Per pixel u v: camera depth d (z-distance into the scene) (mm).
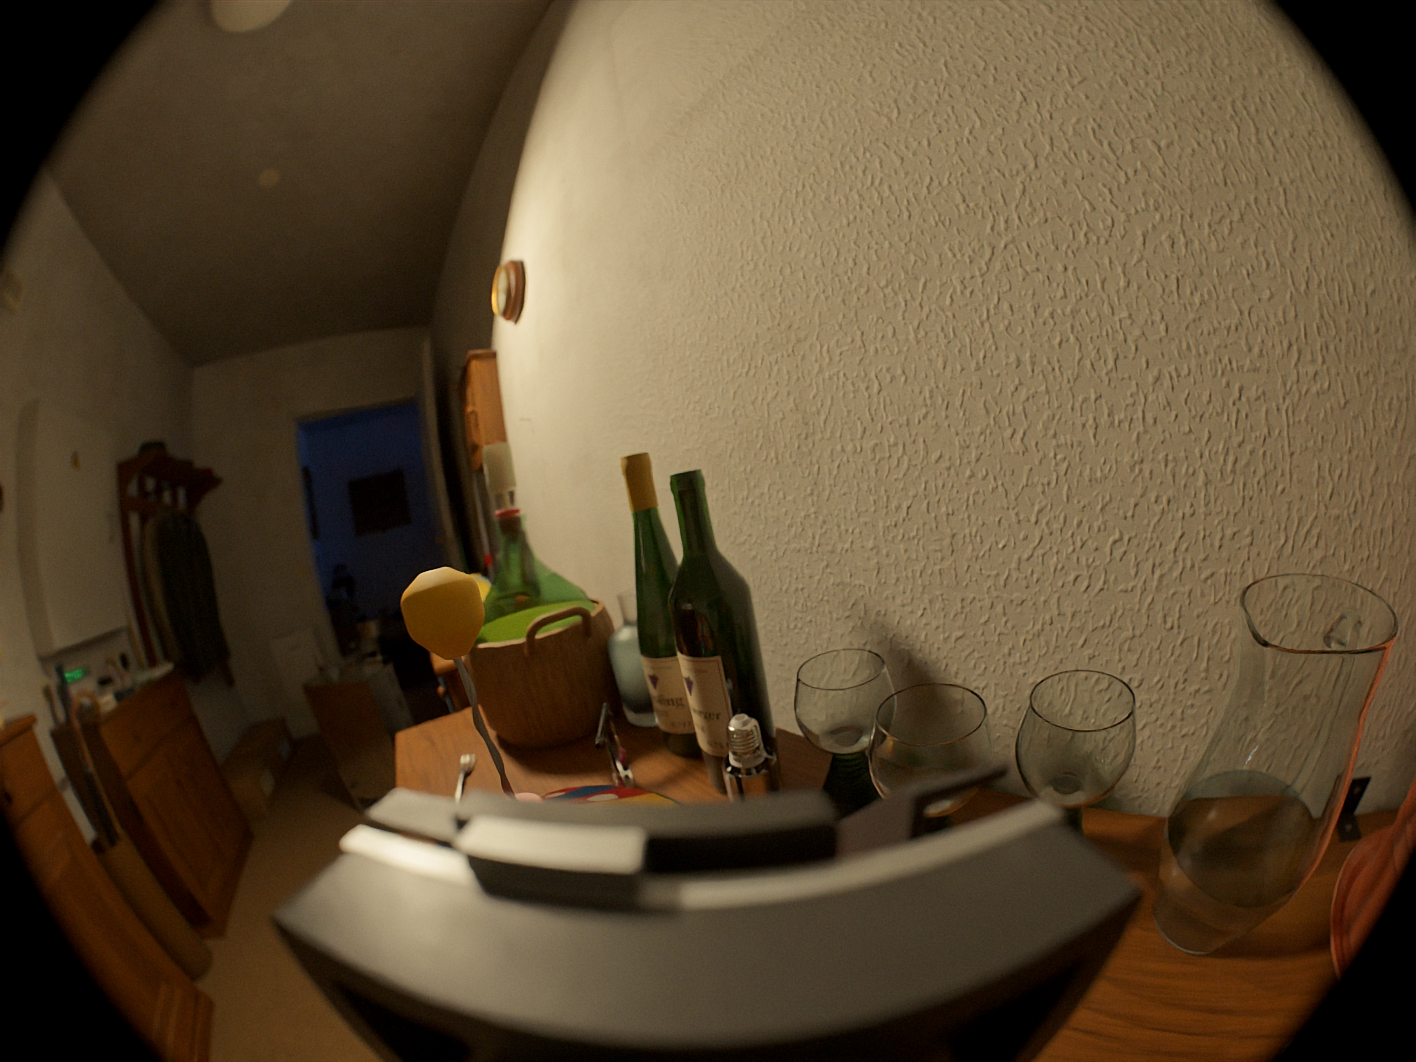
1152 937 81
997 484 263
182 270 666
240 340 1423
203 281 832
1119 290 162
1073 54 100
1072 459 218
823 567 401
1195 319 128
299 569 1910
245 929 376
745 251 382
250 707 1556
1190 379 142
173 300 750
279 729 1486
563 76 583
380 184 1073
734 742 306
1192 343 134
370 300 1862
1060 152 152
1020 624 265
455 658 146
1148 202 122
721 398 457
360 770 1149
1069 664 236
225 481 1549
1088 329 187
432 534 4419
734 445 457
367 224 1262
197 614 1042
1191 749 154
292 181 760
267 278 1156
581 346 682
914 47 182
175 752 541
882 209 268
